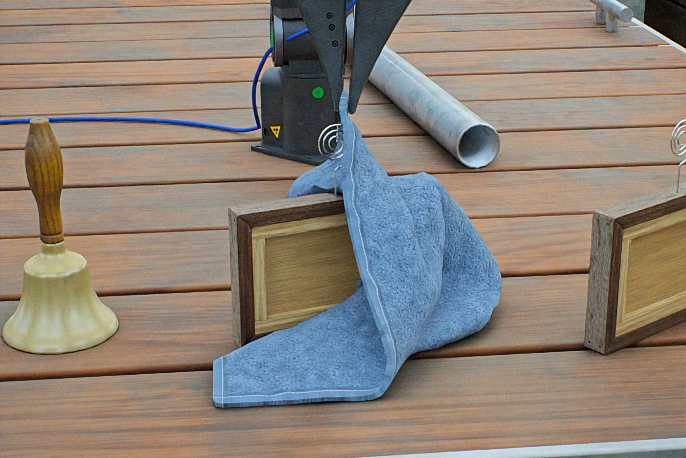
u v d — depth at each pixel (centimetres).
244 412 80.3
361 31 87.6
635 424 78.6
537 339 90.0
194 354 88.0
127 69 168.6
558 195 119.6
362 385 82.2
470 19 199.7
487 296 92.1
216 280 100.3
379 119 144.6
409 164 128.8
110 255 105.5
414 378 84.6
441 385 83.6
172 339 90.3
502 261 103.8
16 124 143.4
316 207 87.2
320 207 87.3
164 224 112.7
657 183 122.8
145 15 203.8
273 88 130.9
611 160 129.7
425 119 135.3
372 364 83.7
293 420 79.3
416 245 84.9
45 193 87.1
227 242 108.2
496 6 209.6
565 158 130.4
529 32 189.6
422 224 88.2
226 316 94.0
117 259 104.6
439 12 205.0
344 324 86.6
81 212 115.8
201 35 189.2
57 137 138.4
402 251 84.3
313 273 89.7
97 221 113.5
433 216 88.8
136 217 114.5
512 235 109.4
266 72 131.8
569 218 113.4
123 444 76.6
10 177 125.4
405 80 144.7
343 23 87.6
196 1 215.0
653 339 90.1
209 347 89.1
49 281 88.2
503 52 177.1
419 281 84.1
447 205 91.2
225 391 81.5
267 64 170.9
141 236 109.6
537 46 180.4
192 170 127.2
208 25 196.2
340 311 87.7
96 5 212.0
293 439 77.1
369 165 87.1
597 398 81.8
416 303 83.8
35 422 79.2
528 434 77.5
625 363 86.5
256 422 79.1
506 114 146.3
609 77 163.3
